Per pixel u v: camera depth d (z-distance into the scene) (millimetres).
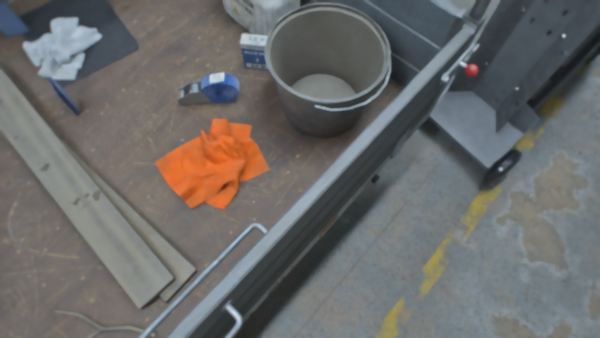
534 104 1586
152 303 892
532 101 1581
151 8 1265
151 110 1105
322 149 1067
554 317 1419
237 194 1007
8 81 1082
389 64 938
